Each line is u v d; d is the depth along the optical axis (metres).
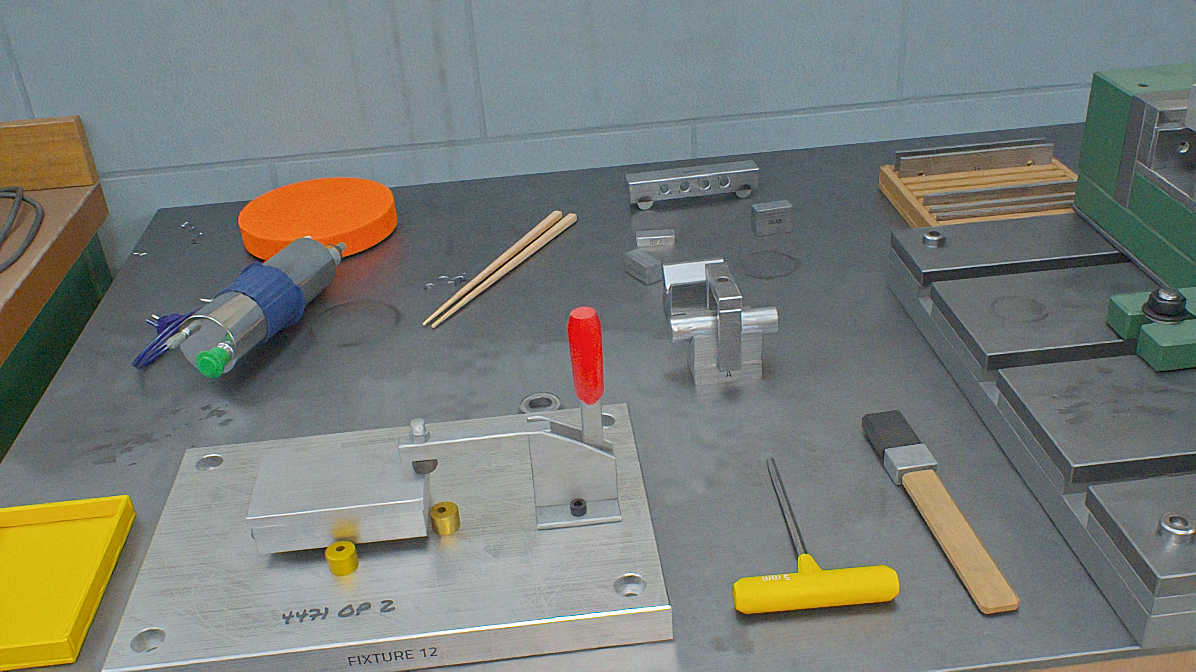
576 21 1.136
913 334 0.871
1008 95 1.221
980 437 0.751
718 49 1.164
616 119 1.191
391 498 0.635
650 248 1.032
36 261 0.996
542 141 1.196
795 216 1.073
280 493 0.645
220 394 0.857
